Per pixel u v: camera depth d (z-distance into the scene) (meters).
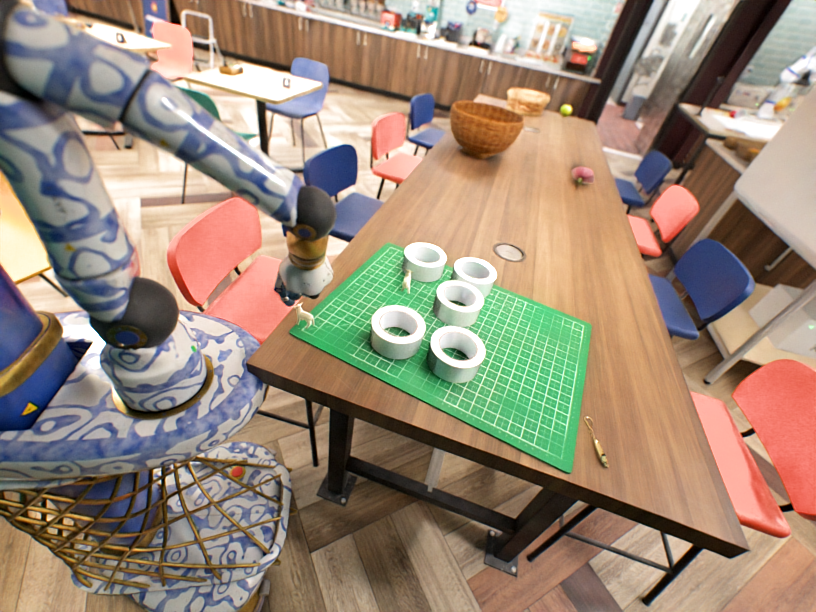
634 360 0.891
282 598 1.183
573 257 1.220
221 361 0.737
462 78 5.709
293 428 1.616
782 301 2.245
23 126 0.366
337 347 0.777
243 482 1.174
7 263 1.457
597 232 1.390
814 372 1.003
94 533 0.789
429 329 0.859
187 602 0.946
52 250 0.449
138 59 0.373
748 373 2.350
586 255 1.244
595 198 1.648
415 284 0.977
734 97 5.014
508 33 5.813
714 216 2.598
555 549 1.412
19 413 0.600
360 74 6.103
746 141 3.122
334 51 6.016
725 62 4.887
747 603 1.389
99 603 1.120
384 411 0.684
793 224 1.944
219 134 0.423
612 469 0.665
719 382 2.248
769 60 5.204
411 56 5.737
